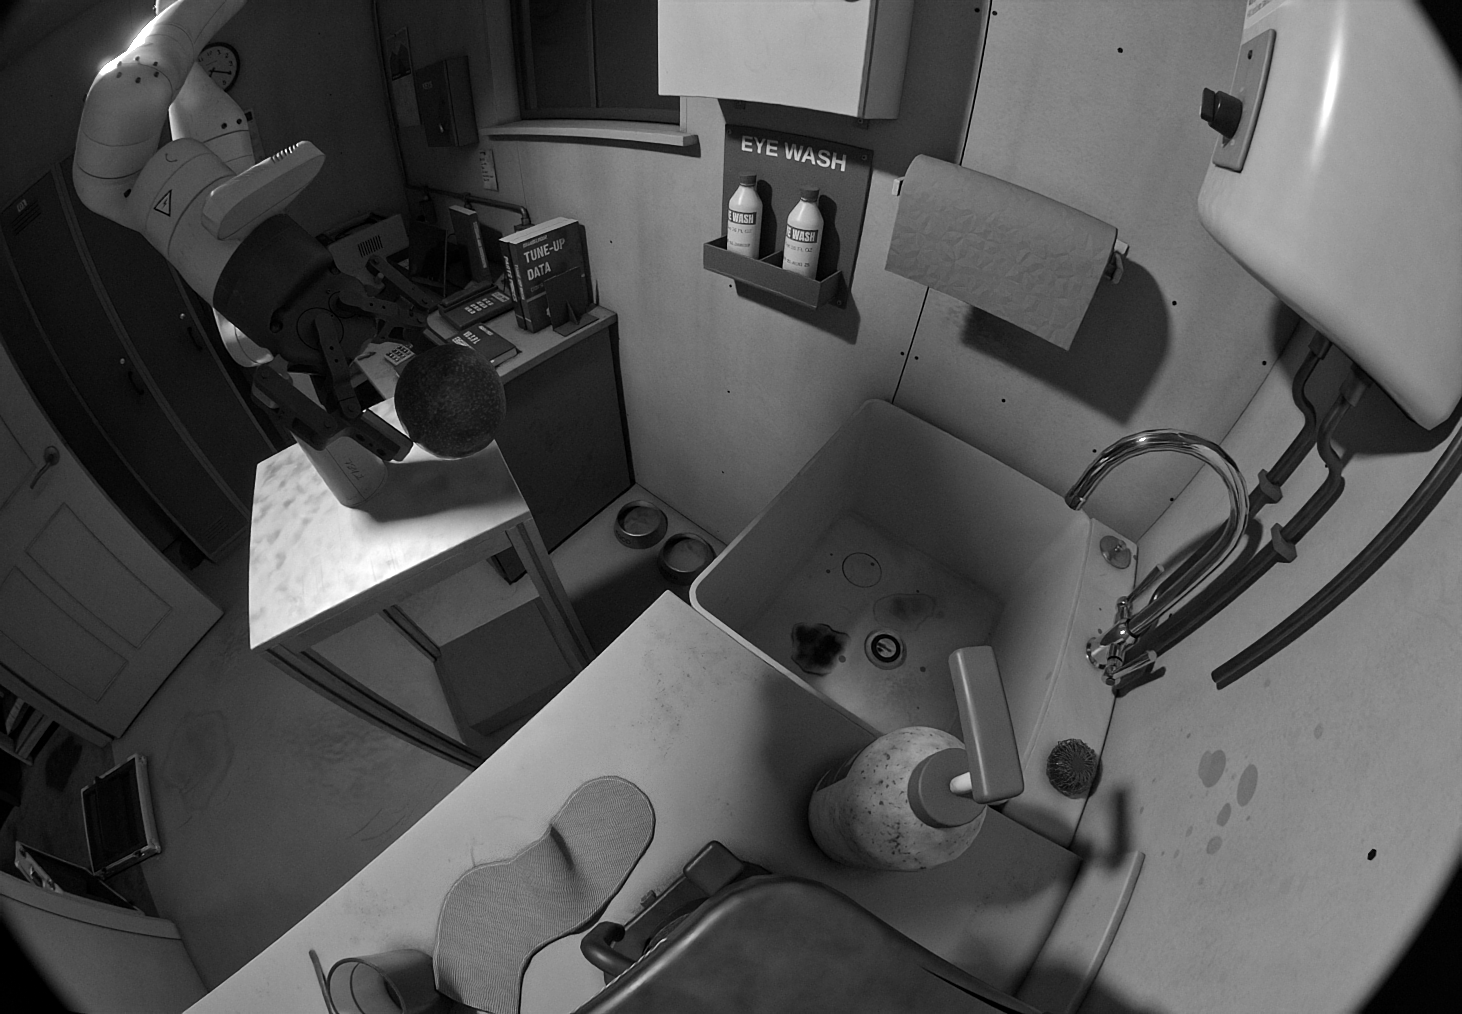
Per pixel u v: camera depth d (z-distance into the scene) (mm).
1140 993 120
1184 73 279
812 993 104
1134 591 509
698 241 989
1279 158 131
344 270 1525
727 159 811
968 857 341
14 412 371
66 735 618
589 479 1619
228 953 456
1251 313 377
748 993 105
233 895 615
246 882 668
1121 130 389
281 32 922
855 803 272
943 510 925
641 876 341
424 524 566
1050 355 646
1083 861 308
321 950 219
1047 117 448
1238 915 100
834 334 911
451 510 585
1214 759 240
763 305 983
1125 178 423
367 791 1002
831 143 672
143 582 929
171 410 1083
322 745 1064
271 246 183
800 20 454
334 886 772
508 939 281
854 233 750
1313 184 111
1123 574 620
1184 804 241
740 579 748
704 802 394
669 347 1266
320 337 218
